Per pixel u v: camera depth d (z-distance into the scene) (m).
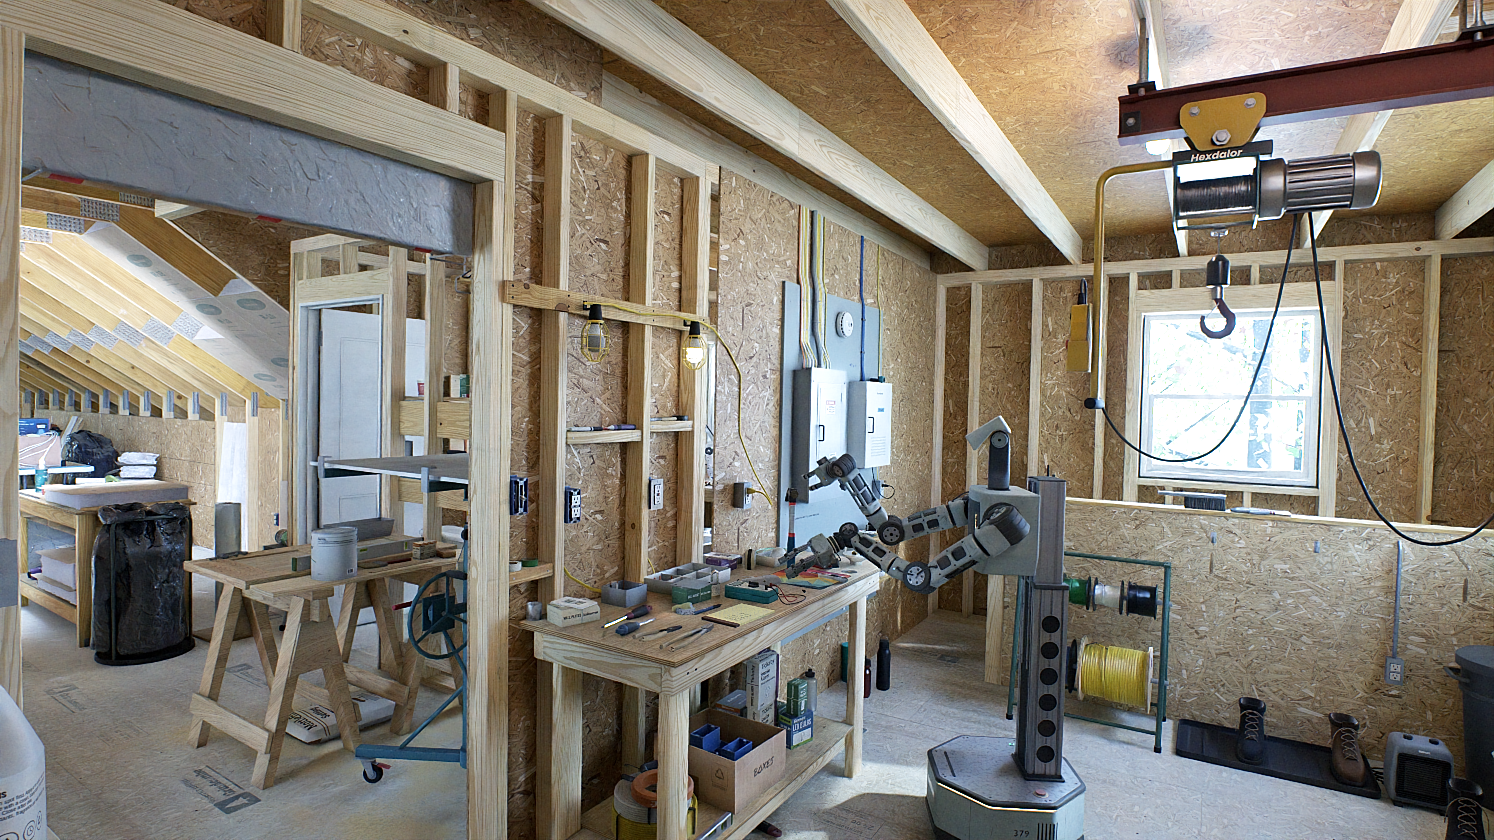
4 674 1.213
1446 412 3.909
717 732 2.590
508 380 2.104
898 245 4.880
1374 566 3.166
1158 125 1.784
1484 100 2.531
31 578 4.791
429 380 3.815
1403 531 3.112
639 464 2.621
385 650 3.869
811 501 3.447
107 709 3.415
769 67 2.478
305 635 2.881
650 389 2.637
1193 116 1.708
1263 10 2.024
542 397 2.300
